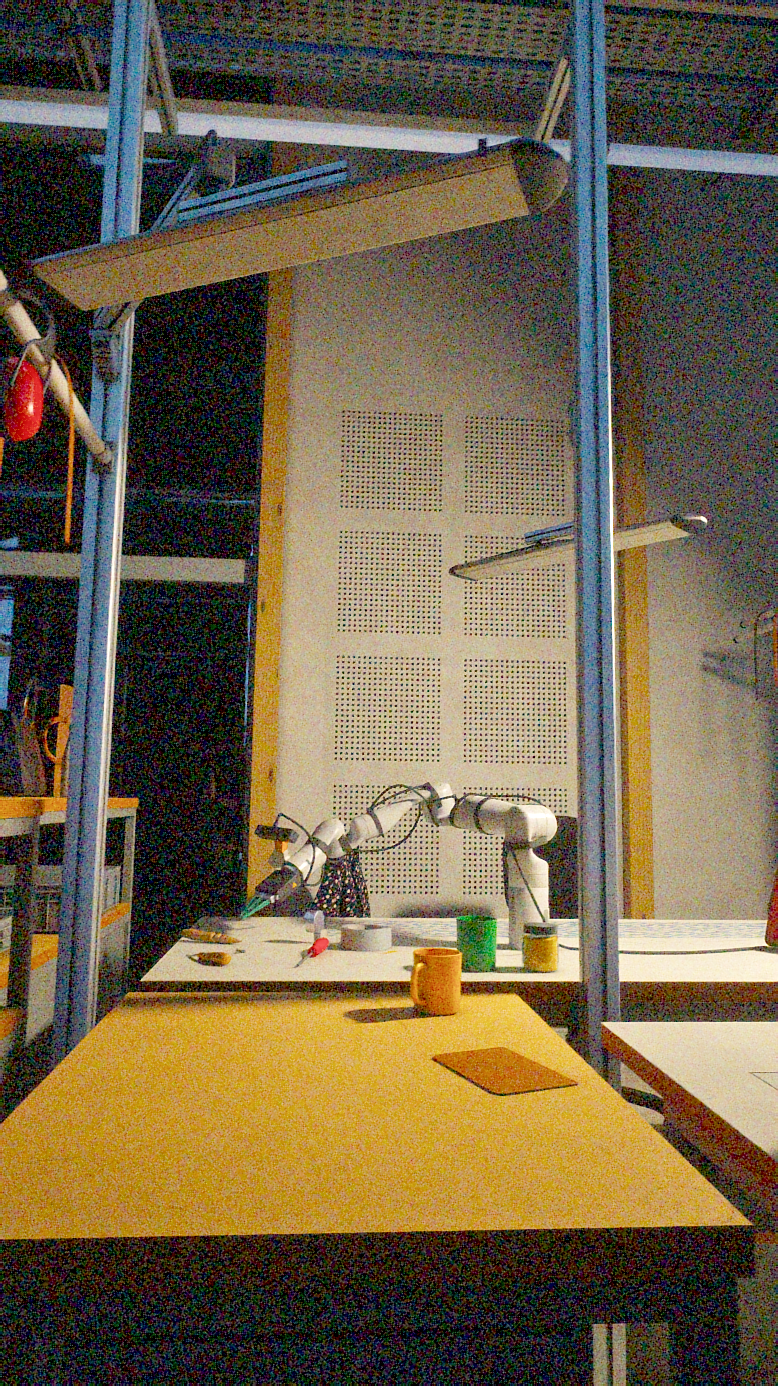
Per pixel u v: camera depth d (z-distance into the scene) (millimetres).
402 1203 752
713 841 4179
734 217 4594
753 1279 2081
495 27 2452
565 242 4503
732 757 4236
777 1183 803
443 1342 703
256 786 3955
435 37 2488
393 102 4527
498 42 2501
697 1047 1176
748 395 4476
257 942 2096
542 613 4253
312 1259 694
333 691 4130
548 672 4232
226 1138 889
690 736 4233
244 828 4032
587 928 1639
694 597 4321
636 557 4224
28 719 2385
